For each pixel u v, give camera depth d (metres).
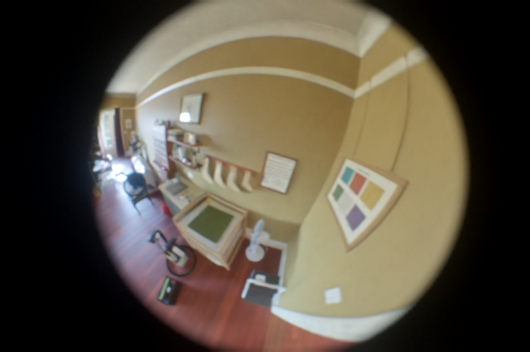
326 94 0.642
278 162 0.929
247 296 0.544
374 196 0.303
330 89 0.616
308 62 0.546
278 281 0.699
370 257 0.195
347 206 0.471
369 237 0.251
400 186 0.181
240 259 1.110
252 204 1.188
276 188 1.032
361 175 0.430
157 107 0.929
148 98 0.834
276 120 0.804
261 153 0.935
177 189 0.987
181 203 0.890
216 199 1.228
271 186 1.034
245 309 0.441
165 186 0.957
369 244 0.233
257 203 1.166
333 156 0.825
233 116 0.845
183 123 0.939
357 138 0.542
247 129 0.873
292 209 1.108
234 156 0.996
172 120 0.975
